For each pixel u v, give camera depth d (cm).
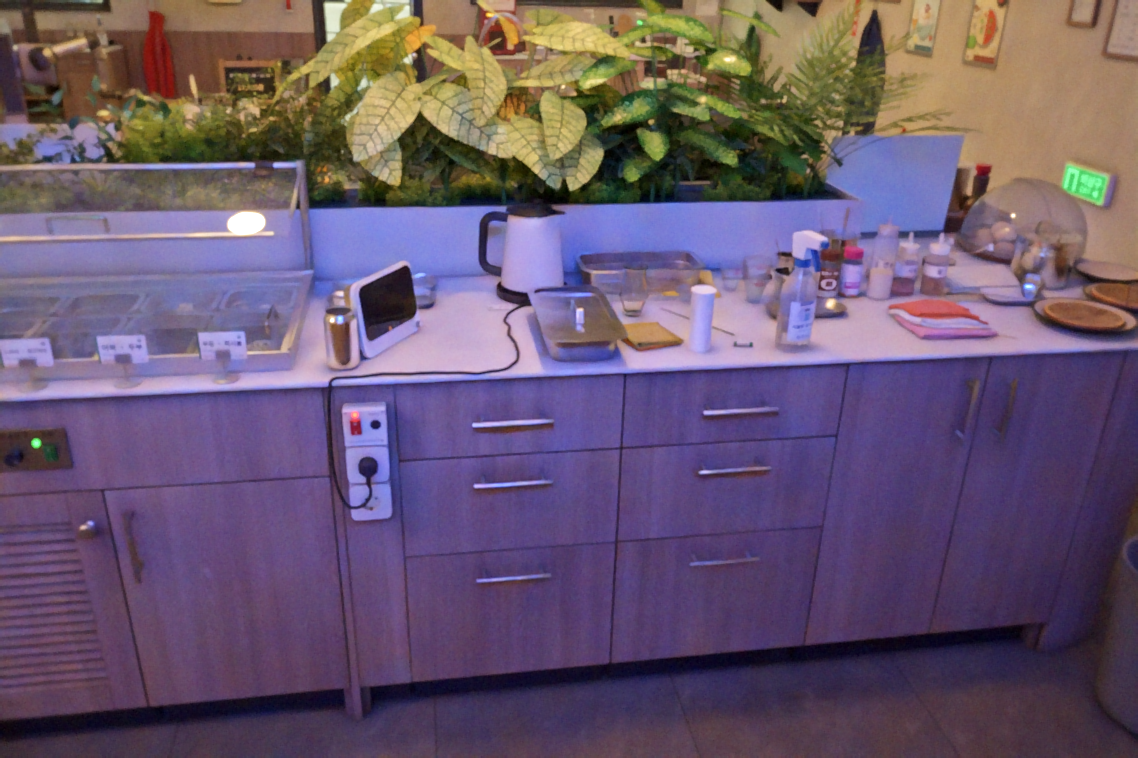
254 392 184.0
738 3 855.2
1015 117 469.1
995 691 235.5
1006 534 230.3
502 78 217.0
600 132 236.6
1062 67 433.6
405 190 238.3
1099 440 222.7
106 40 798.6
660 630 225.4
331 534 200.0
